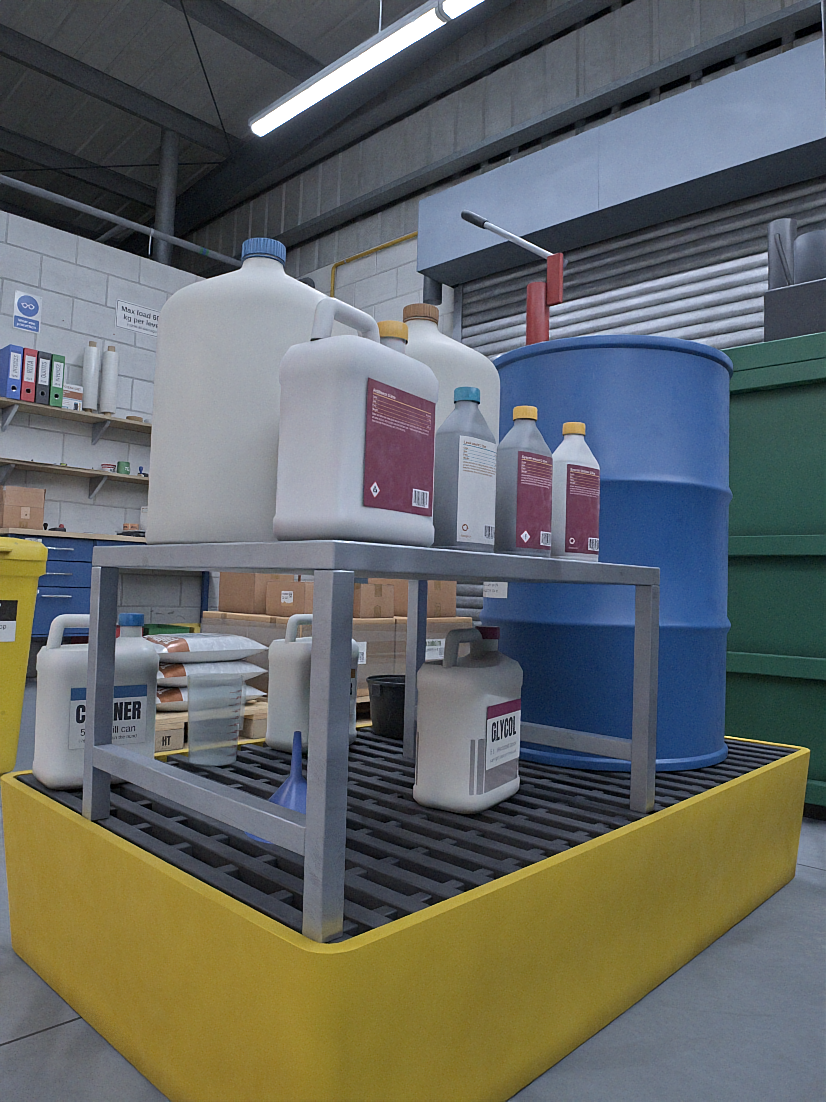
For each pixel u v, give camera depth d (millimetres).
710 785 1451
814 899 1649
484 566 948
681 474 1583
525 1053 984
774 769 1607
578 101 4558
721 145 3500
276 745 1637
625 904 1156
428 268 4759
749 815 1517
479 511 1068
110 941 1034
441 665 1254
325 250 6351
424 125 5641
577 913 1054
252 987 804
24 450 4825
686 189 3686
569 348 1608
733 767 1603
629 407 1572
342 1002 745
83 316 5101
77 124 6572
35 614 4322
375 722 1860
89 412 4975
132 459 5355
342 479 848
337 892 773
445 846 1067
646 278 4135
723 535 1671
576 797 1365
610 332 4267
